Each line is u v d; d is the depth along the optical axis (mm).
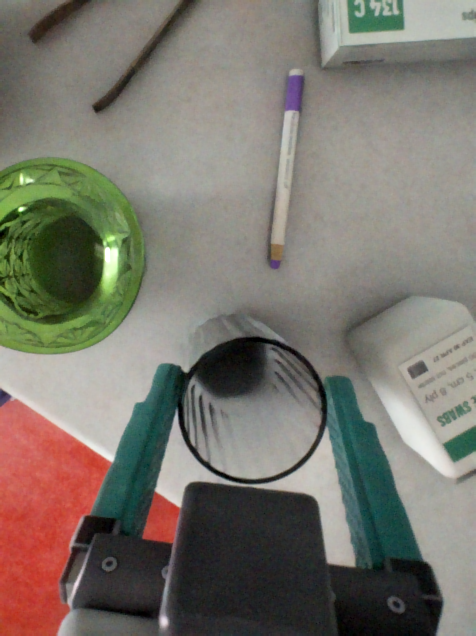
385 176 305
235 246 306
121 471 162
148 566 118
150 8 301
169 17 289
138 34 302
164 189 305
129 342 309
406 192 305
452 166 304
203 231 306
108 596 111
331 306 308
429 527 312
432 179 304
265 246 306
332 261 307
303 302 308
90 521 140
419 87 303
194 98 303
